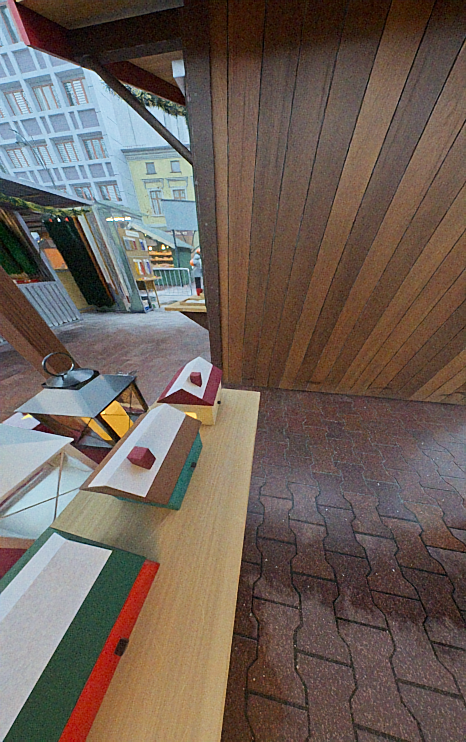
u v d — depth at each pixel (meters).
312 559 0.801
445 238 0.911
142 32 0.679
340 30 0.607
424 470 1.137
